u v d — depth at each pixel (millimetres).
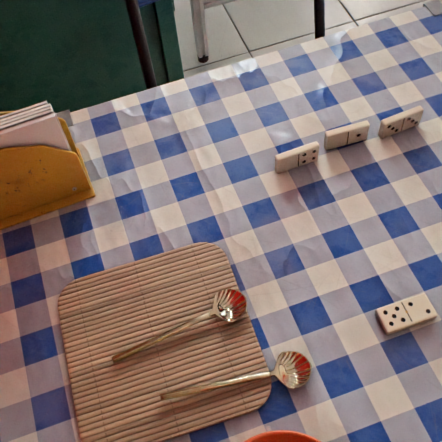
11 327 564
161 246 599
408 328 533
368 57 722
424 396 500
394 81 697
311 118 676
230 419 502
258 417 501
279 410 503
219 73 727
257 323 547
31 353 548
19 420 515
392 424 490
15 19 1012
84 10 1040
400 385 506
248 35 1863
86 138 686
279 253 585
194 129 681
